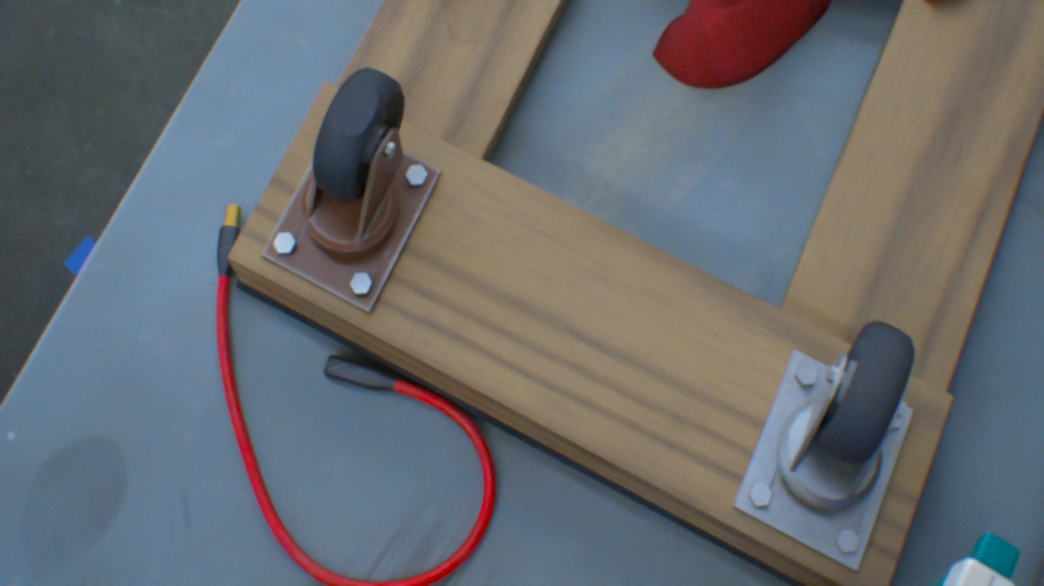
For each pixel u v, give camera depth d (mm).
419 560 817
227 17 1924
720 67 916
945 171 875
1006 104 891
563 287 823
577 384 802
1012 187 871
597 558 818
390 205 817
